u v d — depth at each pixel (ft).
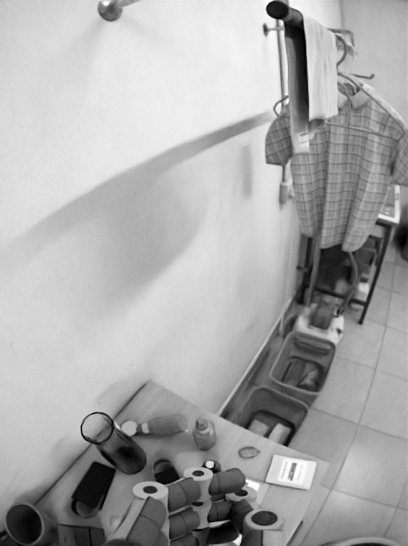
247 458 1.932
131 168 1.778
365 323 6.225
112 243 1.845
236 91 2.465
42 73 1.035
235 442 2.046
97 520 1.559
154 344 2.574
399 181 2.501
